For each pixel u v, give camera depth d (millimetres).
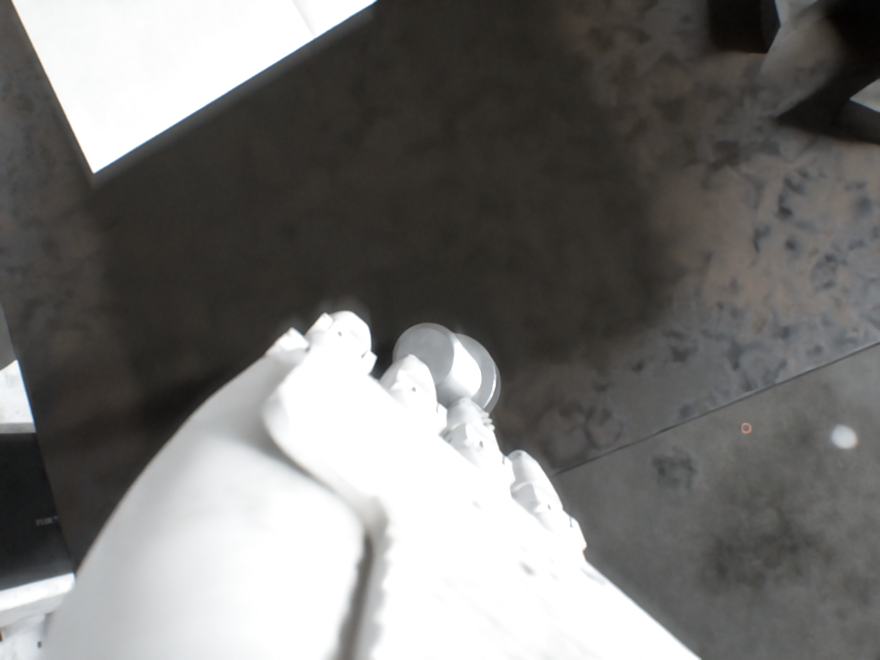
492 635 58
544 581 77
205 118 309
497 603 63
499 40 294
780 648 1028
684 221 269
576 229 275
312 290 288
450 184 287
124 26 323
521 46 292
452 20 299
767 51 275
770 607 1039
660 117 278
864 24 271
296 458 63
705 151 273
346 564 56
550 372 268
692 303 264
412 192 288
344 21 307
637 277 269
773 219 264
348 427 72
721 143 272
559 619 71
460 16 298
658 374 261
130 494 71
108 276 304
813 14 267
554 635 67
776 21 261
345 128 298
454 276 280
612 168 277
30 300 307
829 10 270
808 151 267
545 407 266
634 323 266
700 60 279
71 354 300
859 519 1040
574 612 76
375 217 289
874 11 268
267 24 312
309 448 63
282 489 61
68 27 328
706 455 1088
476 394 250
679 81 279
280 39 310
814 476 1059
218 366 289
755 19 278
